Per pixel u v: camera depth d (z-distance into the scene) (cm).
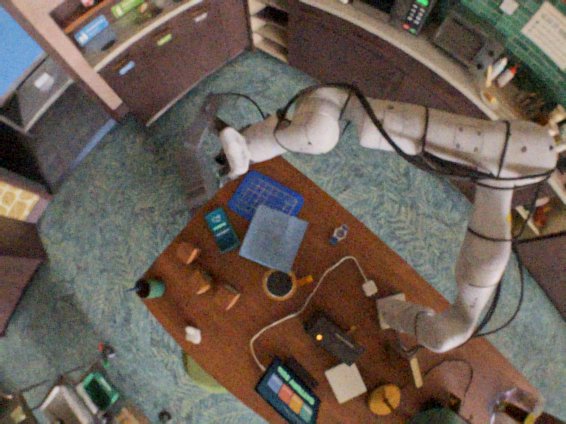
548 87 84.1
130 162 184.5
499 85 99.9
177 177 179.7
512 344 135.5
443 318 39.0
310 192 80.9
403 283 72.0
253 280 72.7
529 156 18.0
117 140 192.0
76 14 88.7
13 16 58.5
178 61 162.4
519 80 99.0
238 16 169.4
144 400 127.8
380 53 126.7
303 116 27.3
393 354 60.6
